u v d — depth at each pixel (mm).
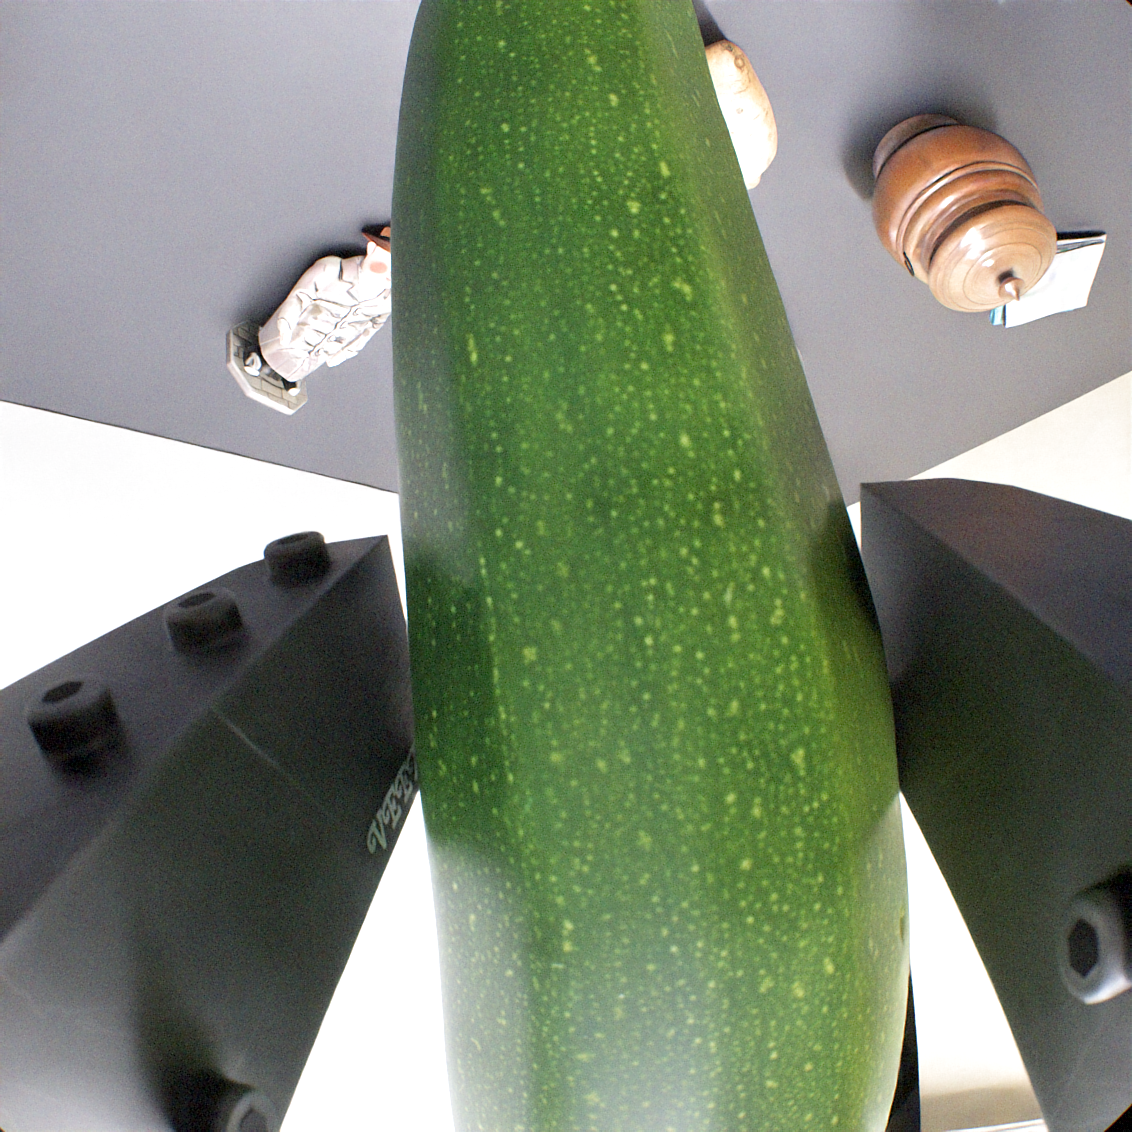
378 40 262
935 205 311
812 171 379
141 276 366
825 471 57
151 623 53
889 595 58
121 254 343
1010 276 318
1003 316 520
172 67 241
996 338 573
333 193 351
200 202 329
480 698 50
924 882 850
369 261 378
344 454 618
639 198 51
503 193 52
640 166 51
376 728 61
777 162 371
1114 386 745
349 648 58
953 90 306
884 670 56
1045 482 821
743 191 61
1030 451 841
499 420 51
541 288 50
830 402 661
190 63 242
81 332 392
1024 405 712
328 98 289
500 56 52
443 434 54
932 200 311
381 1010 474
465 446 52
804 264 466
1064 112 306
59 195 285
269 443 577
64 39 197
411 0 244
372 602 64
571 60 51
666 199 51
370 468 650
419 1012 496
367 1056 445
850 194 399
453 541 53
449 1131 452
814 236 438
